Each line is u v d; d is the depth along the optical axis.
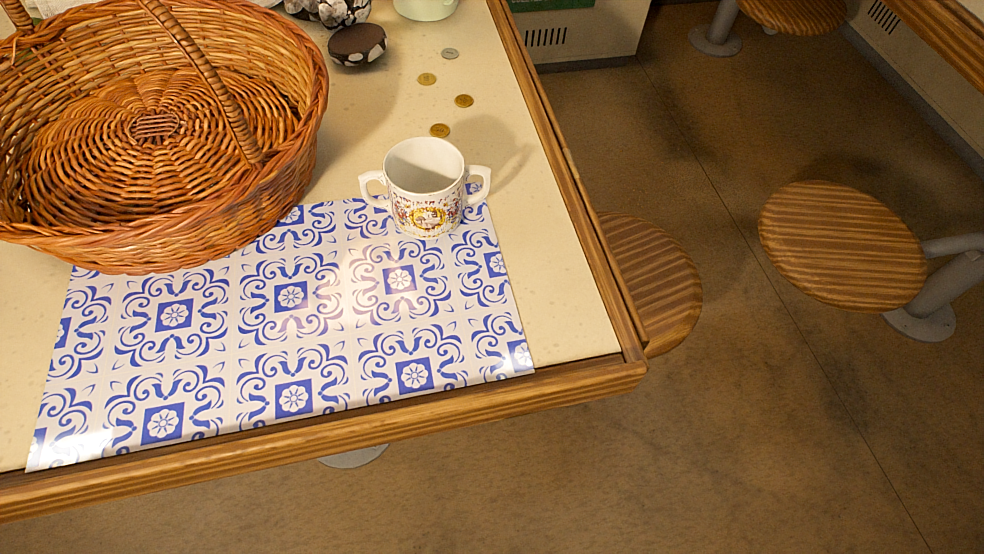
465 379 0.478
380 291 0.523
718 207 1.627
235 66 0.657
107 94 0.597
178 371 0.466
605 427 1.231
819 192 1.057
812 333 1.402
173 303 0.502
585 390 0.461
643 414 1.253
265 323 0.497
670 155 1.740
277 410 0.453
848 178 1.731
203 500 1.097
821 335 1.400
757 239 1.567
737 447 1.223
